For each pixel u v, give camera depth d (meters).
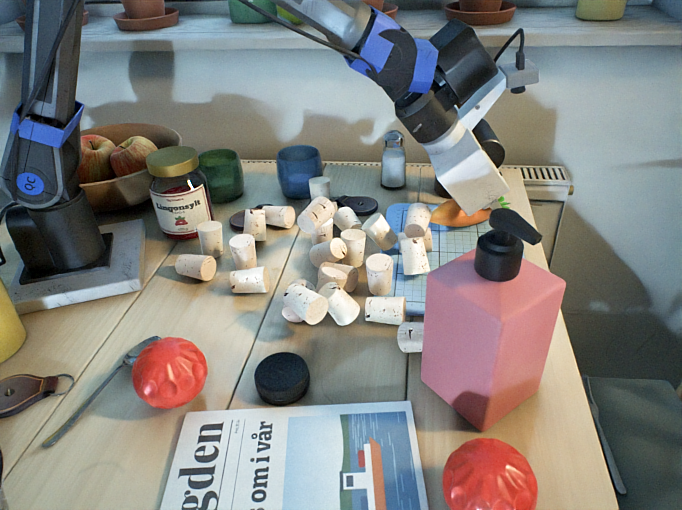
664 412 0.787
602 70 0.874
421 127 0.592
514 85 0.577
